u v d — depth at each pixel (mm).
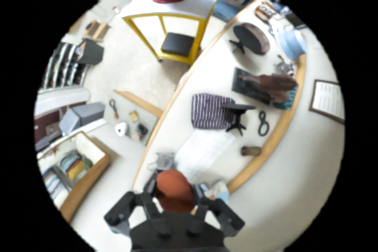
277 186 232
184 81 301
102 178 396
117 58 883
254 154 368
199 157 404
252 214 239
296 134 250
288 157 253
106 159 464
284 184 205
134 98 905
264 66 277
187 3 150
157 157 367
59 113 843
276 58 253
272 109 347
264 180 314
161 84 1100
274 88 178
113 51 819
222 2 415
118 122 771
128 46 839
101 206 234
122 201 60
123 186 471
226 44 251
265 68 280
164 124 349
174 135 366
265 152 374
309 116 189
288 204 128
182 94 316
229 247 153
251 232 161
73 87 660
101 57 773
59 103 349
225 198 354
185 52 716
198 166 422
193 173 436
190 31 841
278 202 176
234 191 430
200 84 307
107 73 942
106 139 696
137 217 332
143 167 418
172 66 1028
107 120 754
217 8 502
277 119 366
